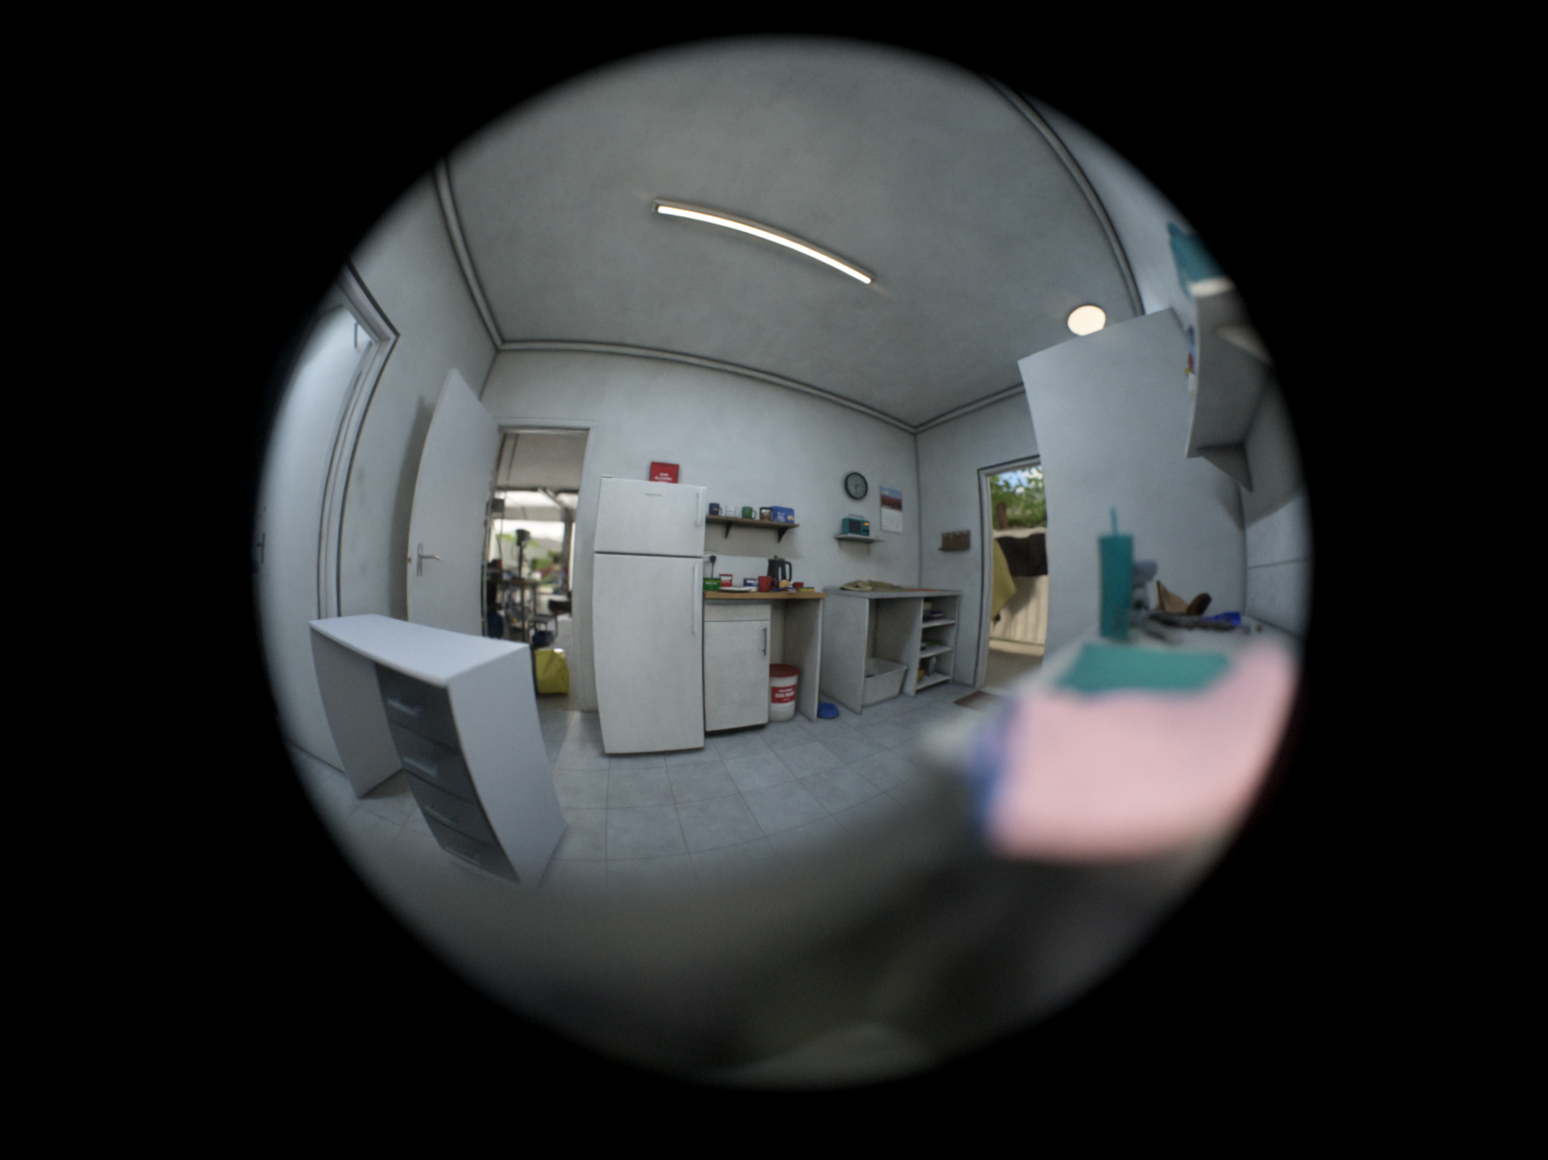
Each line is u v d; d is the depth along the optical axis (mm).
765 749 1577
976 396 2275
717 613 1678
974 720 196
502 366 1419
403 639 463
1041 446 1027
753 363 2190
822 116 311
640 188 609
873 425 2887
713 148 466
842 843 94
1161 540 562
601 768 1171
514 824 457
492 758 474
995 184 432
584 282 1118
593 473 1808
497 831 378
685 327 1713
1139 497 639
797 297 1467
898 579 2968
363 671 429
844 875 76
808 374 2329
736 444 2261
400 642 436
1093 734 110
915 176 543
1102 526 797
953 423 2677
